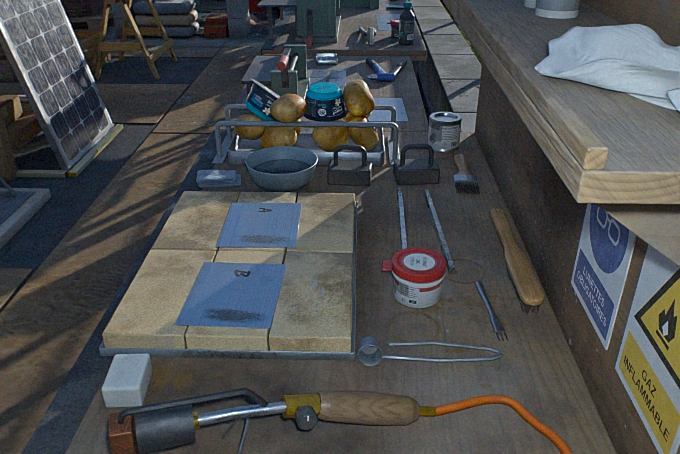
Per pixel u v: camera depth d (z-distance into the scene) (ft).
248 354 2.738
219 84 15.555
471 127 8.188
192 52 18.446
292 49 6.359
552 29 2.204
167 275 3.130
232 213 3.707
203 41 19.694
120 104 14.168
